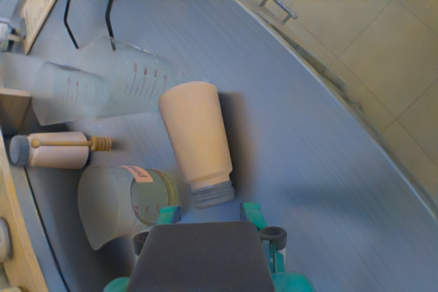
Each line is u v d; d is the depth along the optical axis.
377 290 0.210
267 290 0.059
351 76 1.019
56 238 0.521
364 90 0.991
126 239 0.392
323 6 1.075
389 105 0.940
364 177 0.221
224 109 0.301
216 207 0.305
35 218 0.559
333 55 1.057
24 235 0.394
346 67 1.029
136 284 0.061
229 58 0.298
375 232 0.214
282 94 0.264
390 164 0.209
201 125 0.263
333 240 0.234
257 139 0.279
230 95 0.297
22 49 0.659
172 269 0.066
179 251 0.075
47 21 0.572
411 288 0.194
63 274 0.509
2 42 0.643
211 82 0.311
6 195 0.422
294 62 0.258
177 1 0.343
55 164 0.410
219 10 0.306
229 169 0.272
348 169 0.229
